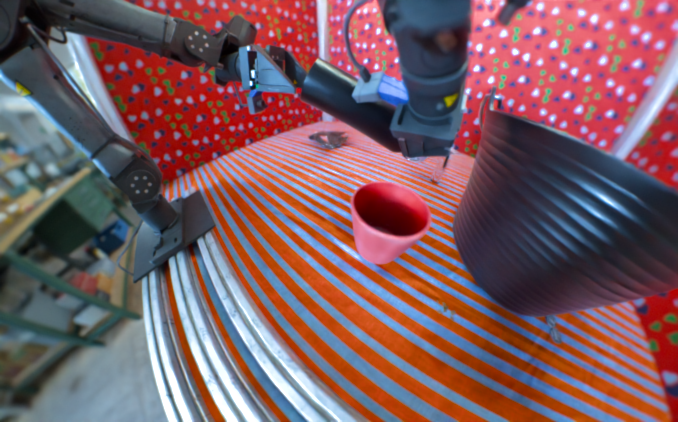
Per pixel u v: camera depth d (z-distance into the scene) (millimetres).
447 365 111
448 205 317
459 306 160
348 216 303
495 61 299
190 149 476
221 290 163
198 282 190
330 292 194
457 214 241
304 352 138
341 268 221
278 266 224
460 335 132
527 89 273
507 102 344
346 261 230
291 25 497
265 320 155
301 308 178
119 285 555
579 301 53
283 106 712
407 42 70
